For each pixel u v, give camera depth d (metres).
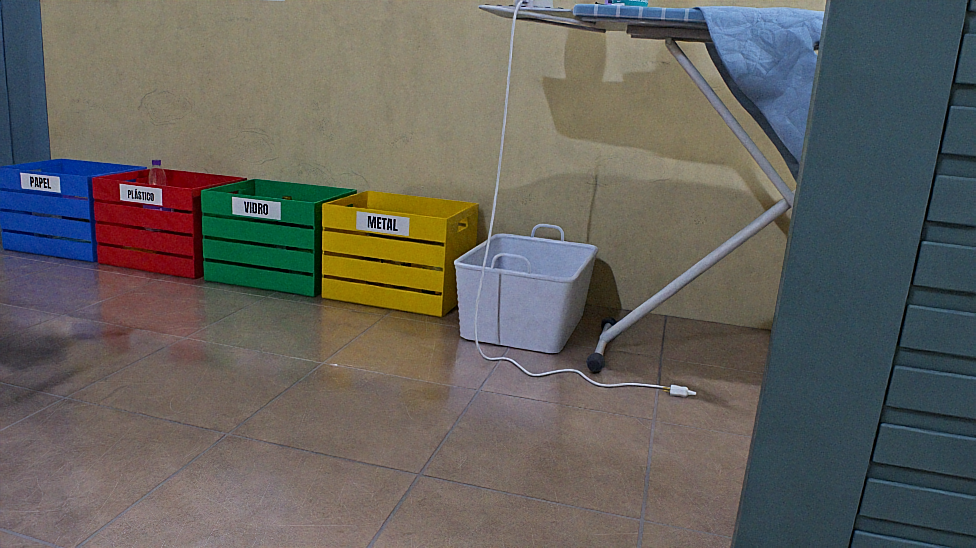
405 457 1.386
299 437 1.432
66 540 1.072
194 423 1.455
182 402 1.540
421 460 1.379
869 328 0.802
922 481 0.836
